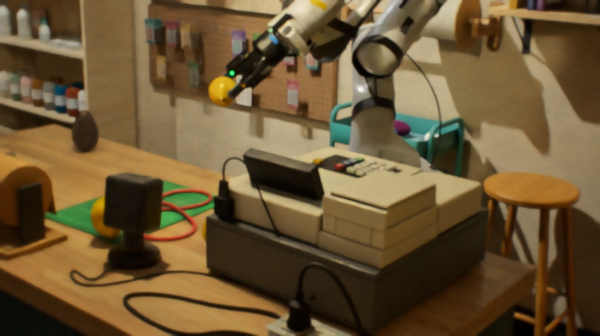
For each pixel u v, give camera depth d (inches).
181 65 151.89
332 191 44.85
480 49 113.13
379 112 78.16
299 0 68.80
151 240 55.89
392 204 43.03
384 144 79.10
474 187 50.74
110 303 46.66
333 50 72.14
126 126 163.29
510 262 53.80
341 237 44.63
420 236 45.99
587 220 108.03
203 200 63.71
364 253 43.62
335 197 44.52
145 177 51.39
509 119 112.39
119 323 44.40
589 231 108.15
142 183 50.09
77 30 171.41
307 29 68.43
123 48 158.99
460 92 116.46
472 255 51.87
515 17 108.92
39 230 53.99
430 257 47.15
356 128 79.43
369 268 43.15
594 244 108.06
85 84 153.99
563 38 105.28
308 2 68.30
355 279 43.35
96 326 45.26
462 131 113.82
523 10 100.02
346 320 44.38
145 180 50.52
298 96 132.45
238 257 48.96
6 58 178.63
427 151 107.91
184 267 51.72
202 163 154.97
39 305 48.84
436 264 47.96
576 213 108.82
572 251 106.24
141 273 50.68
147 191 50.27
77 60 173.50
